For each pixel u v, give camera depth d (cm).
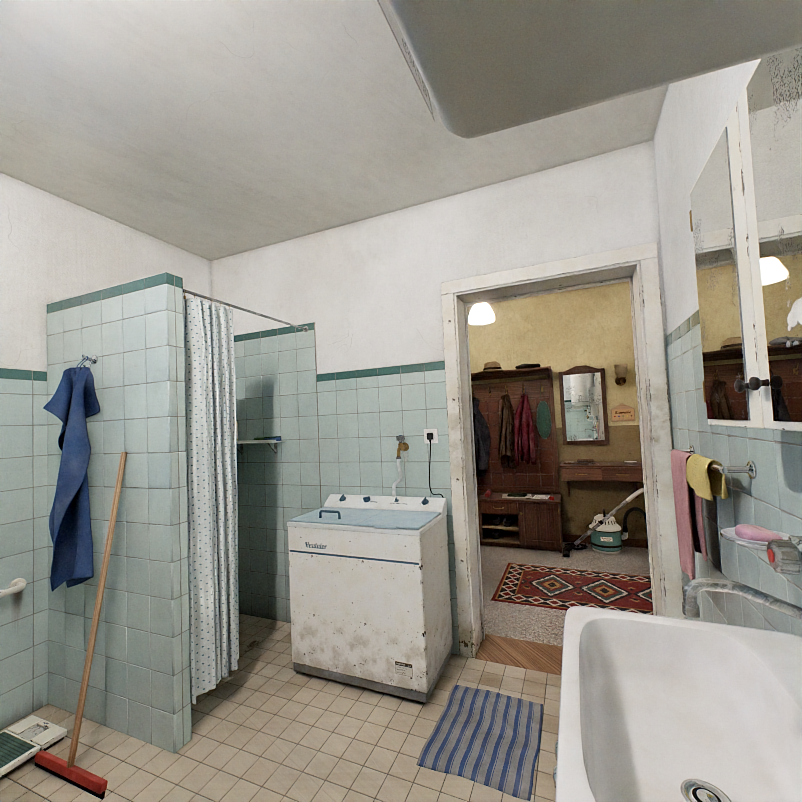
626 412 395.8
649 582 307.4
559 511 387.4
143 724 172.9
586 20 10.9
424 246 238.5
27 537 196.4
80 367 184.8
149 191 215.8
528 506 394.2
